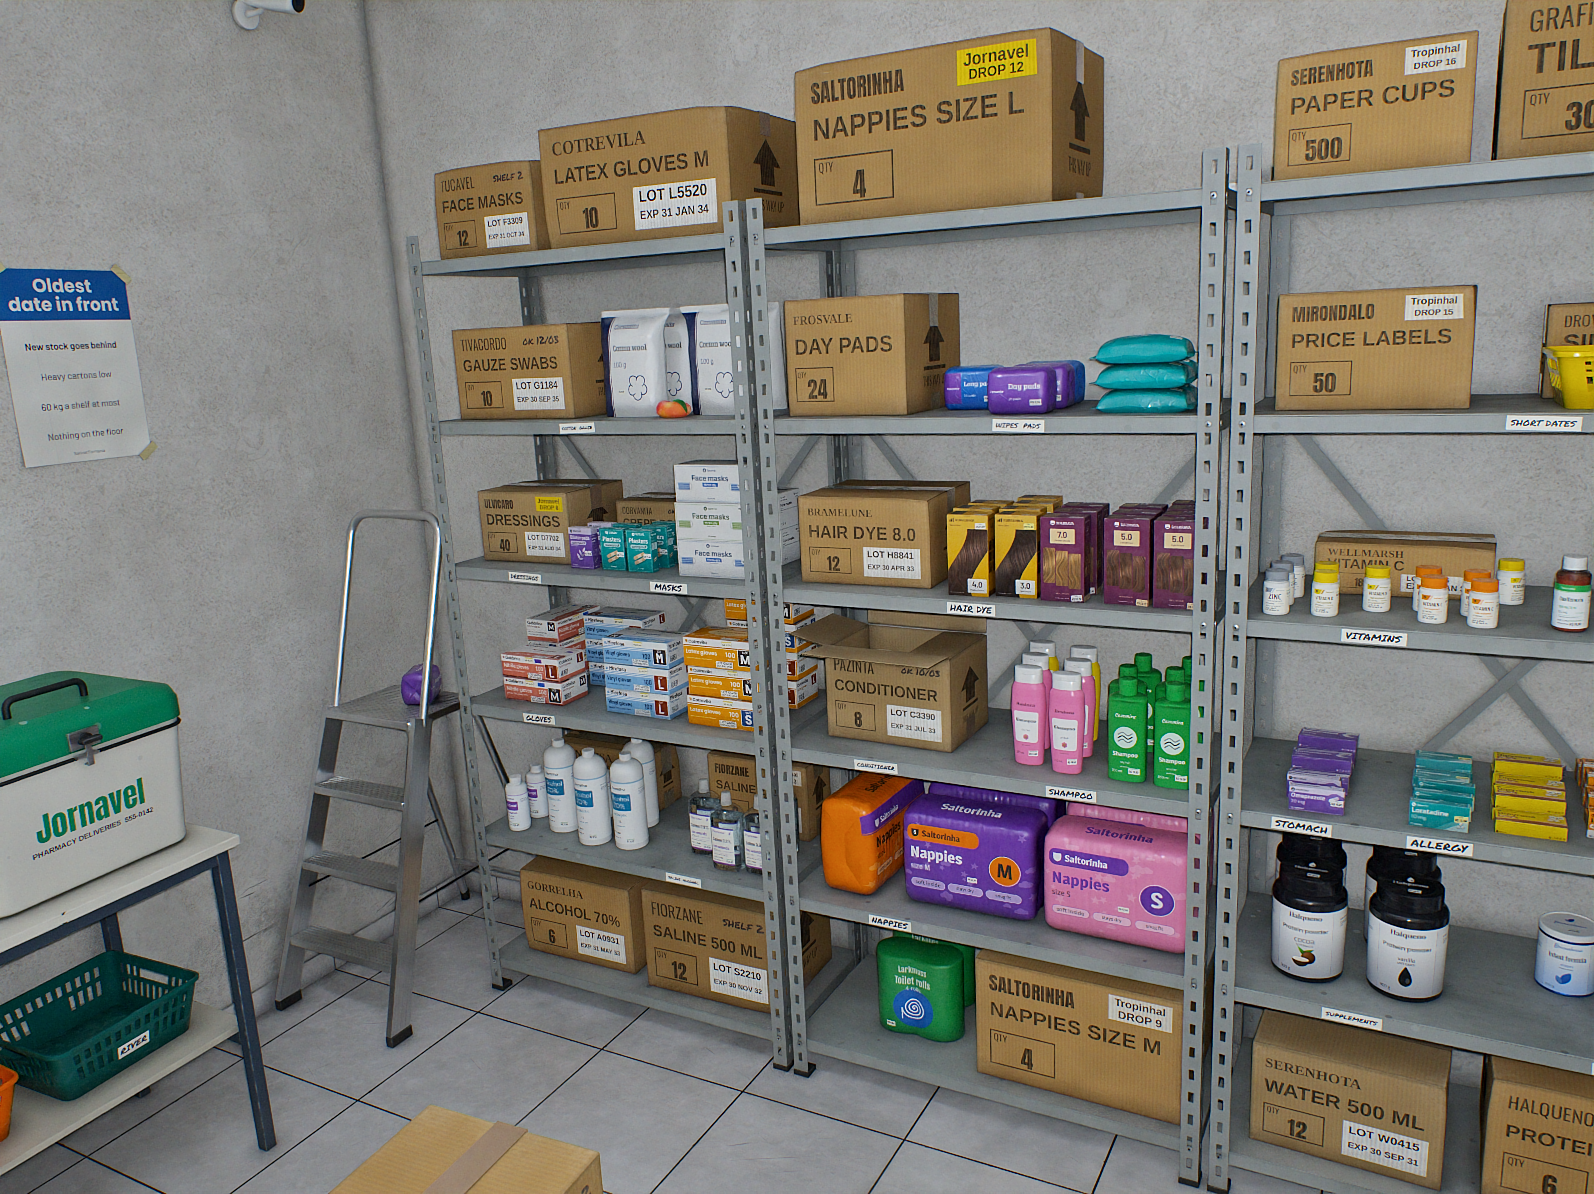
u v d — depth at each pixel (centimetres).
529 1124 271.0
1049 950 245.6
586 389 284.3
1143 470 258.2
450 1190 143.9
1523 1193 217.1
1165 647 264.1
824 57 272.2
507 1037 305.3
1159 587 223.3
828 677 268.2
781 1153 257.3
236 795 311.8
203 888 304.9
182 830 250.0
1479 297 222.1
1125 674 241.1
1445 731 239.7
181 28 285.6
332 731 327.0
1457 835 205.6
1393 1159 225.7
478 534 353.8
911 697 258.7
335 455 333.0
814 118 235.2
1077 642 273.5
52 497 265.9
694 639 279.3
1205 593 215.0
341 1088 287.6
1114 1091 249.8
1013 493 273.1
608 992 308.5
